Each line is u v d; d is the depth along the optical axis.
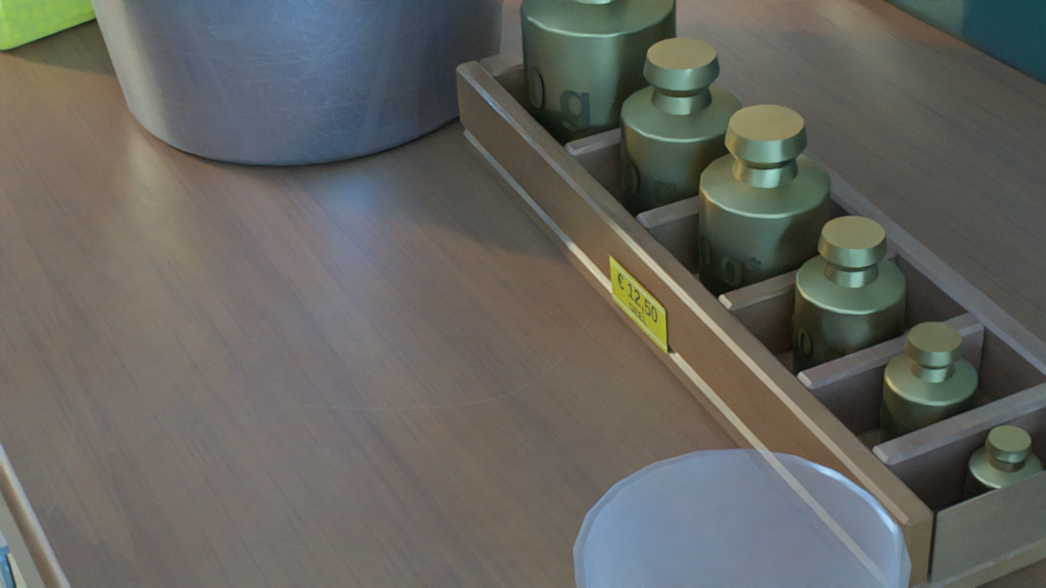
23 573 0.411
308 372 0.416
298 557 0.366
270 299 0.441
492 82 0.470
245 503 0.380
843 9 0.549
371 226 0.465
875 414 0.373
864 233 0.369
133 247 0.463
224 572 0.364
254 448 0.395
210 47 0.465
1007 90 0.504
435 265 0.449
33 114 0.524
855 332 0.370
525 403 0.402
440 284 0.442
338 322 0.432
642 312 0.410
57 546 0.373
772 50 0.530
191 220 0.472
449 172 0.485
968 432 0.347
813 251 0.397
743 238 0.392
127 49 0.484
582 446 0.389
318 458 0.391
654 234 0.413
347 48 0.466
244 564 0.365
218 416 0.405
